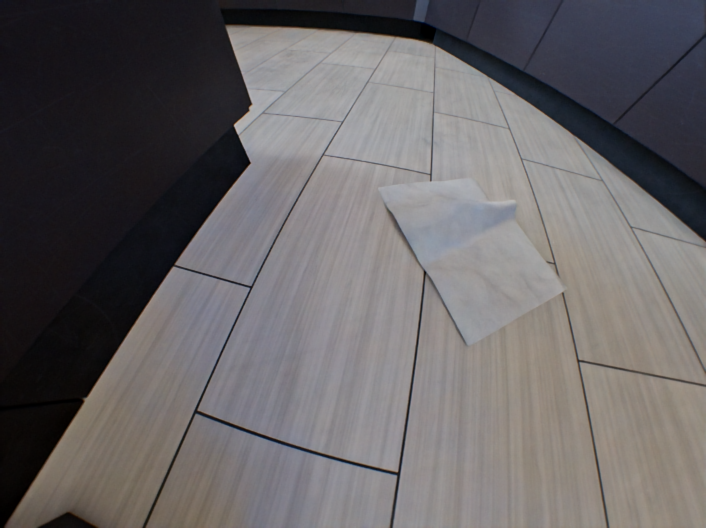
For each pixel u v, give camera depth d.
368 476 0.222
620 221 0.457
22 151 0.152
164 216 0.308
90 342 0.236
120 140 0.224
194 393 0.254
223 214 0.406
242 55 0.943
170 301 0.313
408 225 0.380
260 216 0.406
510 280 0.354
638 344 0.306
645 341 0.309
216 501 0.201
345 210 0.420
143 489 0.200
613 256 0.399
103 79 0.192
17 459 0.178
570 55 0.552
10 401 0.170
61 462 0.203
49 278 0.188
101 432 0.222
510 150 0.577
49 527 0.162
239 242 0.374
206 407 0.247
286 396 0.260
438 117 0.649
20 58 0.137
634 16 0.408
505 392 0.270
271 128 0.572
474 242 0.392
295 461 0.226
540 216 0.445
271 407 0.253
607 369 0.286
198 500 0.200
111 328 0.259
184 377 0.262
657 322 0.327
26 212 0.163
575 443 0.239
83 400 0.236
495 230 0.409
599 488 0.214
